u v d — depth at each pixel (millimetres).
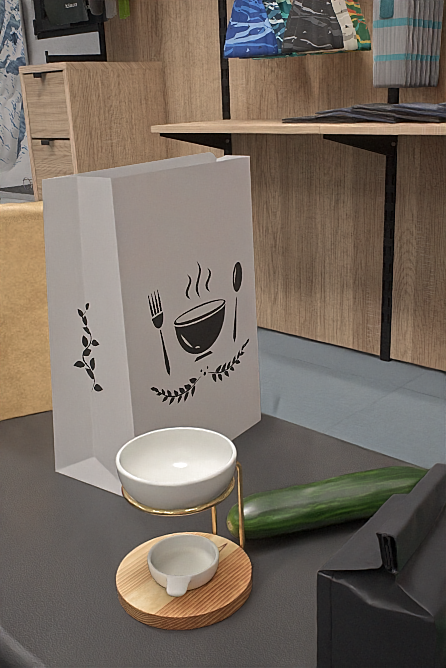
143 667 464
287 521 572
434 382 2037
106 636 492
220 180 680
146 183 599
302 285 2362
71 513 640
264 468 701
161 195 616
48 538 605
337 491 590
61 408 680
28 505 655
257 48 1957
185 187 640
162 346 645
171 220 631
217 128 1993
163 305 639
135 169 671
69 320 642
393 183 2079
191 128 2060
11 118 3095
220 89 2387
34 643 489
